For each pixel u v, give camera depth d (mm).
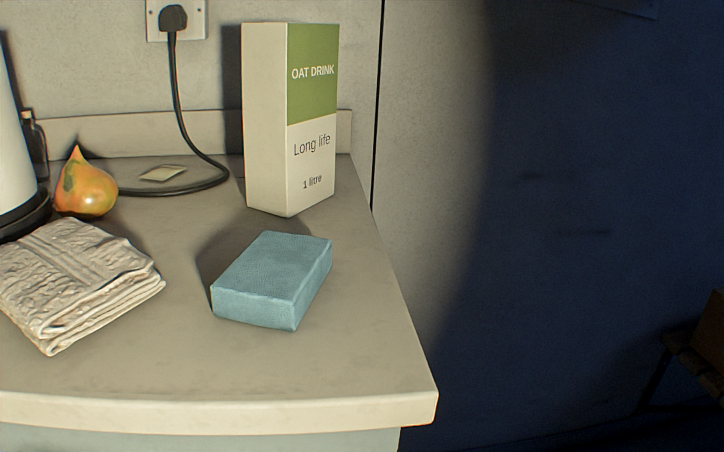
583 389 1094
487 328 935
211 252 400
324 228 459
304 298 317
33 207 417
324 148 500
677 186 857
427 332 913
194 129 652
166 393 243
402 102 701
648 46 712
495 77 703
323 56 451
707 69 747
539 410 1099
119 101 627
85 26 567
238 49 627
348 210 504
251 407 245
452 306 893
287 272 325
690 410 986
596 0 661
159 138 649
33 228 403
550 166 789
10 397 219
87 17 562
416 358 289
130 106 634
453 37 666
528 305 926
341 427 262
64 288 283
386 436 316
